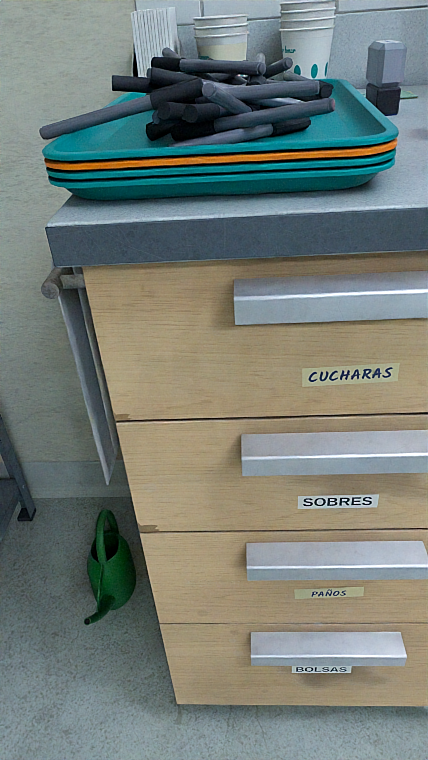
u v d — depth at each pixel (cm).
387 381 48.6
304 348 47.0
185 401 50.9
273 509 59.0
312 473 51.0
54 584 118.7
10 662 104.9
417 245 39.0
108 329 46.7
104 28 82.9
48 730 94.4
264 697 83.6
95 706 97.2
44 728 94.7
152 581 67.4
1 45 84.7
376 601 68.0
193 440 53.7
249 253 39.8
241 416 51.7
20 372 120.9
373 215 37.8
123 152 38.9
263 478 56.3
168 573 66.3
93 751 91.3
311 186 40.5
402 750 88.4
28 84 87.7
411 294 40.1
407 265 42.3
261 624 72.0
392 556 59.6
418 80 83.7
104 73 86.4
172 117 43.1
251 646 71.4
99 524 107.9
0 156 94.4
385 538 61.0
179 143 42.8
